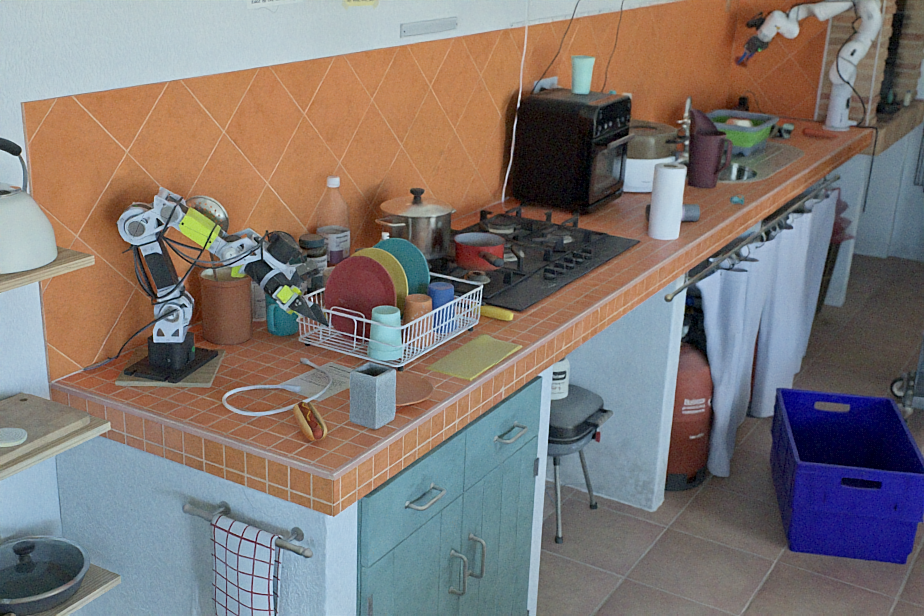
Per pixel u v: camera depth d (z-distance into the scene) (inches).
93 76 94.89
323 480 84.54
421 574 98.65
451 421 98.07
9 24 87.18
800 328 198.13
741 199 163.10
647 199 164.62
